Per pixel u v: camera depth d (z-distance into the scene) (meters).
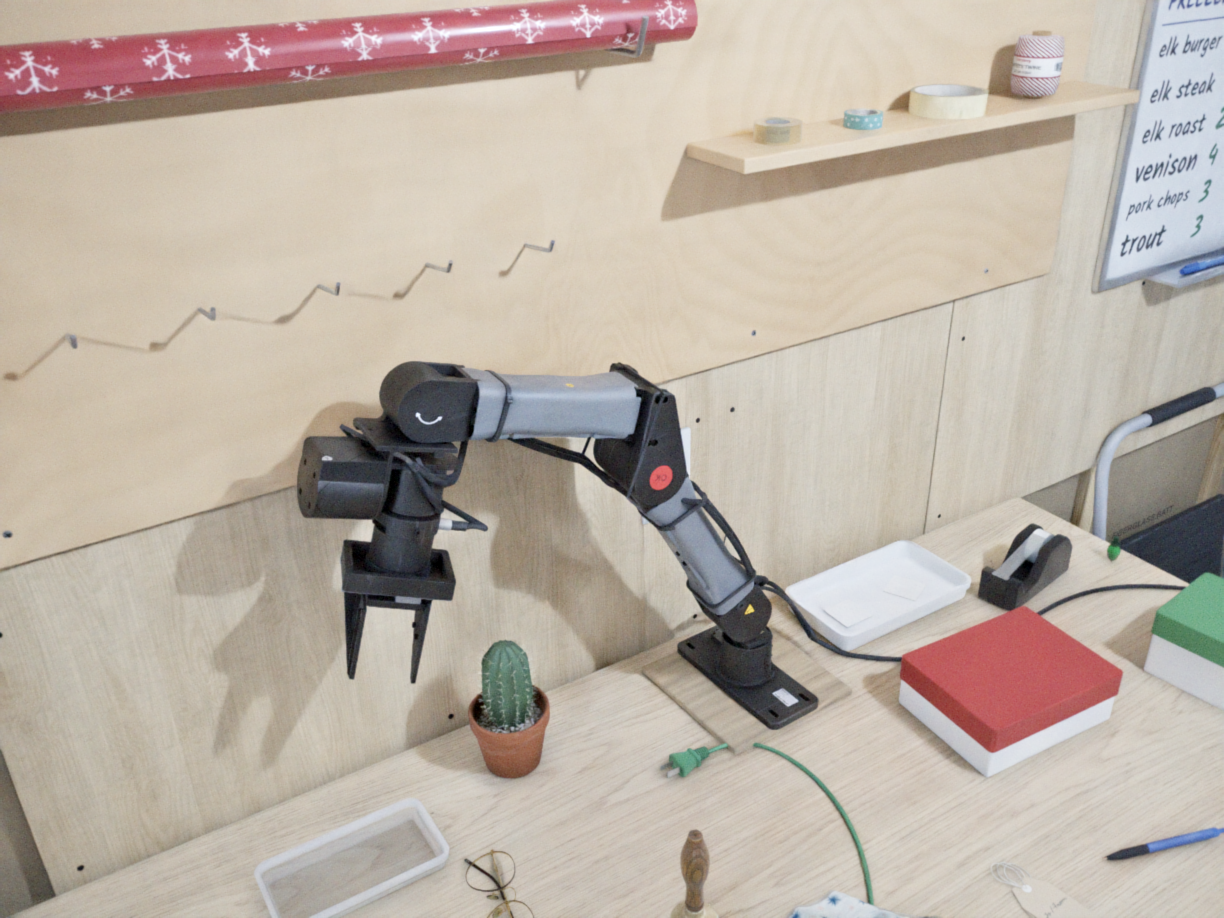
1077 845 1.106
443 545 1.181
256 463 1.014
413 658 1.020
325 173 0.944
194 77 0.808
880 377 1.462
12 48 0.751
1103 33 1.435
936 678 1.233
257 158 0.909
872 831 1.127
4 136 0.806
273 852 1.119
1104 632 1.414
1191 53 1.539
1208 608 1.306
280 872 1.096
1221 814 1.138
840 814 1.149
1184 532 1.989
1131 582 1.512
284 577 1.091
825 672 1.341
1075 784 1.180
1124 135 1.531
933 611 1.456
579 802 1.172
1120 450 1.874
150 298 0.906
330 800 1.182
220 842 1.133
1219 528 2.054
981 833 1.122
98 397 0.915
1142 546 1.930
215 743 1.123
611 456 1.100
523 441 1.084
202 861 1.111
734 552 1.440
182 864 1.108
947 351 1.519
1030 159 1.435
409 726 1.255
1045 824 1.131
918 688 1.256
